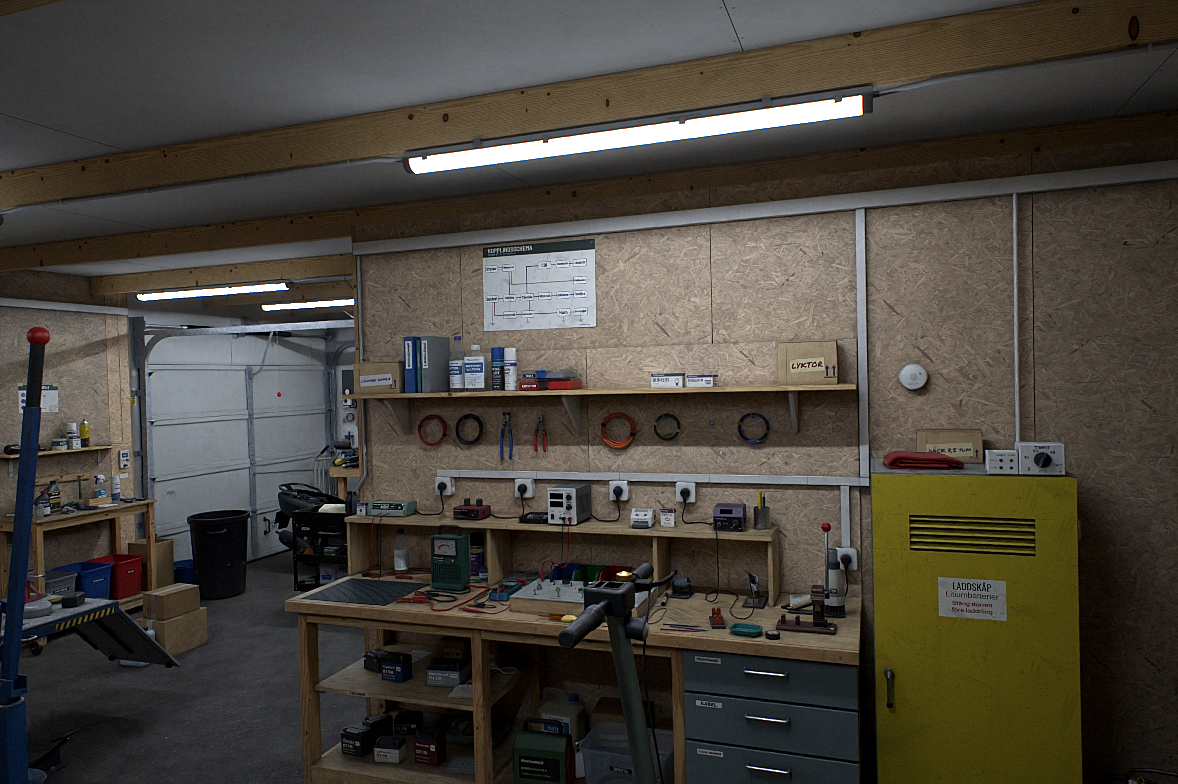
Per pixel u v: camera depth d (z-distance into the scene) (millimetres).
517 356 3644
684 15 2051
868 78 2171
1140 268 2818
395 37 2137
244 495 8034
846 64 2190
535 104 2510
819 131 3067
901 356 3094
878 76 2163
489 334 3705
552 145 2483
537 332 3621
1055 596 2514
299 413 8797
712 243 3334
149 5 1933
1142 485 2835
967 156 3172
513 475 3645
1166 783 2840
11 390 5889
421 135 2655
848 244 3149
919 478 2639
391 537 3907
